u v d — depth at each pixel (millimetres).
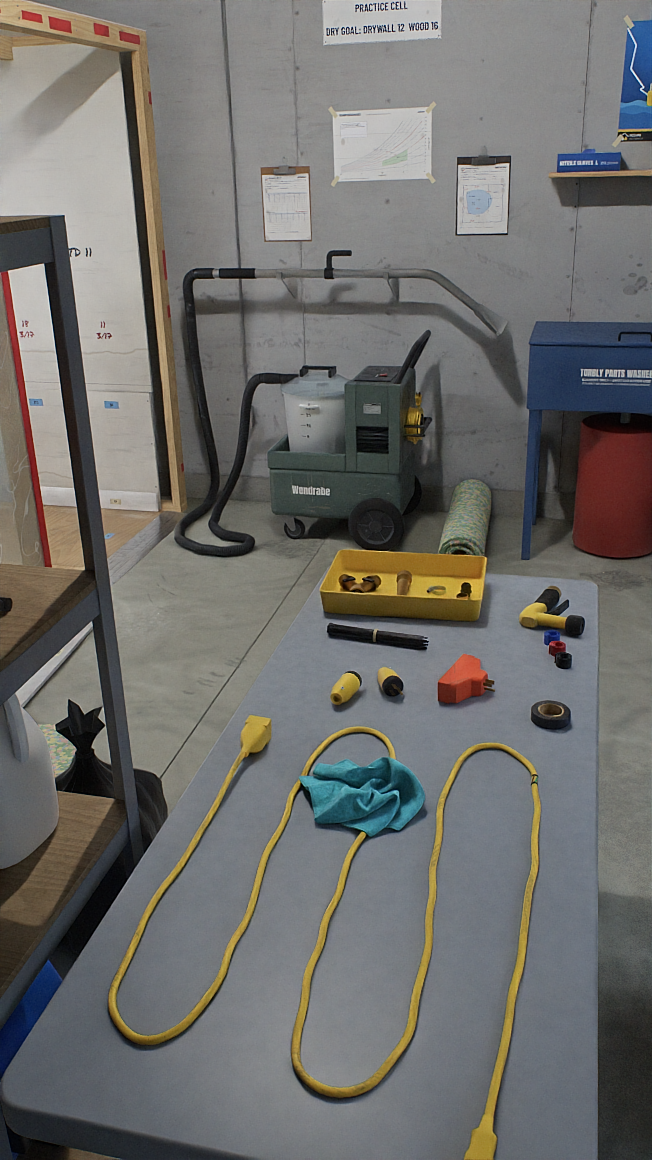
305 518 4813
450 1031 1093
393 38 4084
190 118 4412
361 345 4621
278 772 1559
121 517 4863
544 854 1361
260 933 1238
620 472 4064
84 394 1251
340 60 4169
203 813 1467
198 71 4327
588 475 4163
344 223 4425
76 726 2219
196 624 3757
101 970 1189
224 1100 1021
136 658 3515
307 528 4684
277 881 1326
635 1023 1999
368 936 1228
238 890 1312
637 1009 2031
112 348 4653
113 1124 999
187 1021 1105
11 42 4221
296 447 4416
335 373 4391
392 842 1394
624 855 2471
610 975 2116
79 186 4390
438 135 4189
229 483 4684
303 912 1270
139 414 4752
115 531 4683
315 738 1647
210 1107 1014
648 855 2469
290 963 1191
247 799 1496
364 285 4510
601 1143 1761
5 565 1381
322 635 1997
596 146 4058
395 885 1312
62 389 1260
